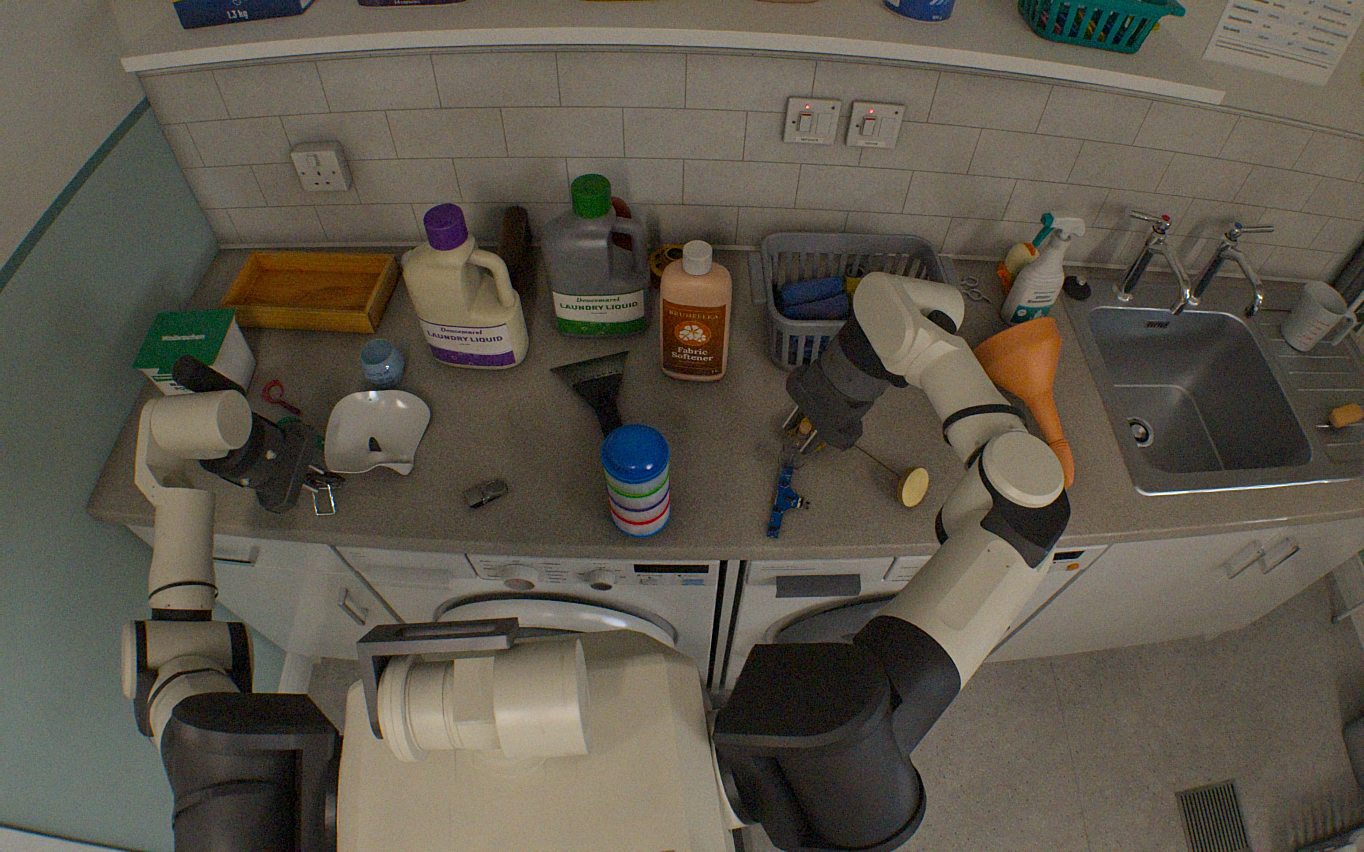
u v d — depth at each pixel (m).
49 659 0.784
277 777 0.404
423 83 1.069
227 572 1.110
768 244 1.195
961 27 0.883
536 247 1.342
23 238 0.770
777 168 1.245
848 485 1.071
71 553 0.860
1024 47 0.866
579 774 0.422
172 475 0.677
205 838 0.362
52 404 0.838
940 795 1.557
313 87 1.049
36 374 0.806
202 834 0.362
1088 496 1.086
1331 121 1.170
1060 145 1.218
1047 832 1.500
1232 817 1.505
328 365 1.126
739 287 1.315
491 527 0.977
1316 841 1.448
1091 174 1.268
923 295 0.794
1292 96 1.132
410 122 1.122
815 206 1.313
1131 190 1.297
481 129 1.146
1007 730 1.666
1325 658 1.795
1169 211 1.339
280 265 1.233
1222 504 1.090
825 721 0.435
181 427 0.658
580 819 0.402
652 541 0.988
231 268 1.250
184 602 0.609
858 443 1.121
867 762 0.440
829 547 1.005
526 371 1.156
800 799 0.470
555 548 0.973
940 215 1.339
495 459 1.047
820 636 1.233
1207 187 1.291
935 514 1.050
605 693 0.461
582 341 1.206
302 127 1.104
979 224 1.358
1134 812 1.527
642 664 0.478
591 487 1.034
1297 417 1.226
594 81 1.095
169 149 1.095
